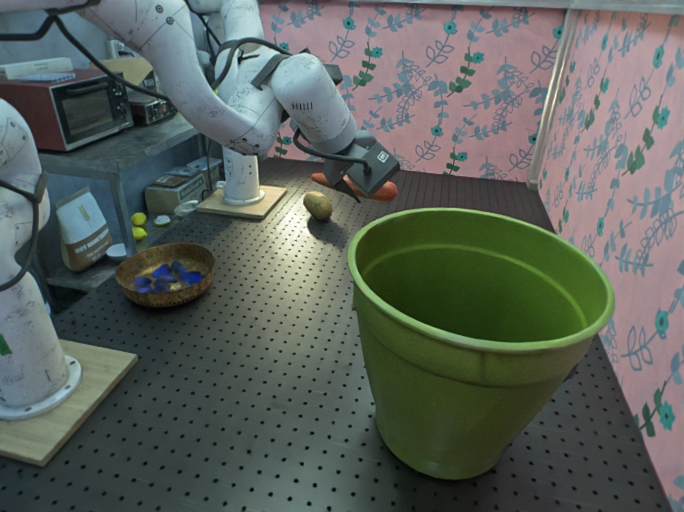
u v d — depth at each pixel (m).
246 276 0.995
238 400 0.690
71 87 1.607
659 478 0.586
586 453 0.622
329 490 0.567
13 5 0.397
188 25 0.518
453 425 0.484
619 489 0.576
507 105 1.447
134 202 2.658
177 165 3.036
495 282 0.660
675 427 0.567
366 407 0.684
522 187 1.521
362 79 1.509
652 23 0.787
